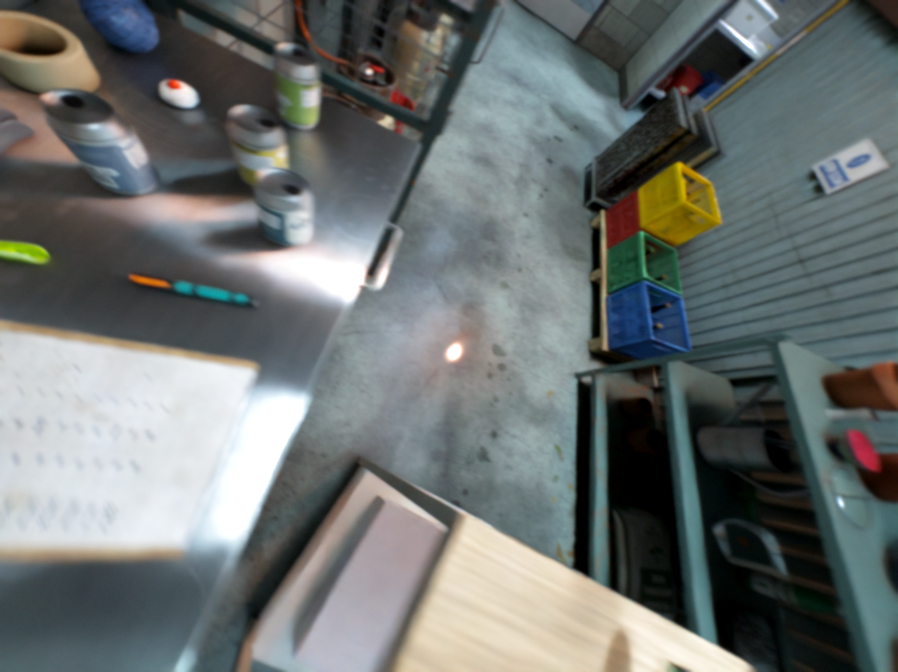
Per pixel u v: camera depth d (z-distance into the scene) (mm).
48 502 286
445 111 689
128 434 323
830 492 786
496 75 2583
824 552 1031
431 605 360
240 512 338
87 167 360
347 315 1344
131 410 331
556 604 413
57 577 276
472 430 1370
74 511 290
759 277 1522
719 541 1025
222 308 404
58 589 274
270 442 371
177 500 319
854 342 1156
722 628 913
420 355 1406
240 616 896
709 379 1334
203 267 413
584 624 417
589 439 1592
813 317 1286
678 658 450
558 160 2466
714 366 1545
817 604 857
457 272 1662
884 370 874
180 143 463
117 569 291
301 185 388
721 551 1017
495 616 381
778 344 975
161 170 439
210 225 437
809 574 1041
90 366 331
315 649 749
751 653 884
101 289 363
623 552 1209
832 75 1577
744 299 1543
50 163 390
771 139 1739
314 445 1121
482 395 1451
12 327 320
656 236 1894
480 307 1635
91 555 285
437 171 1890
